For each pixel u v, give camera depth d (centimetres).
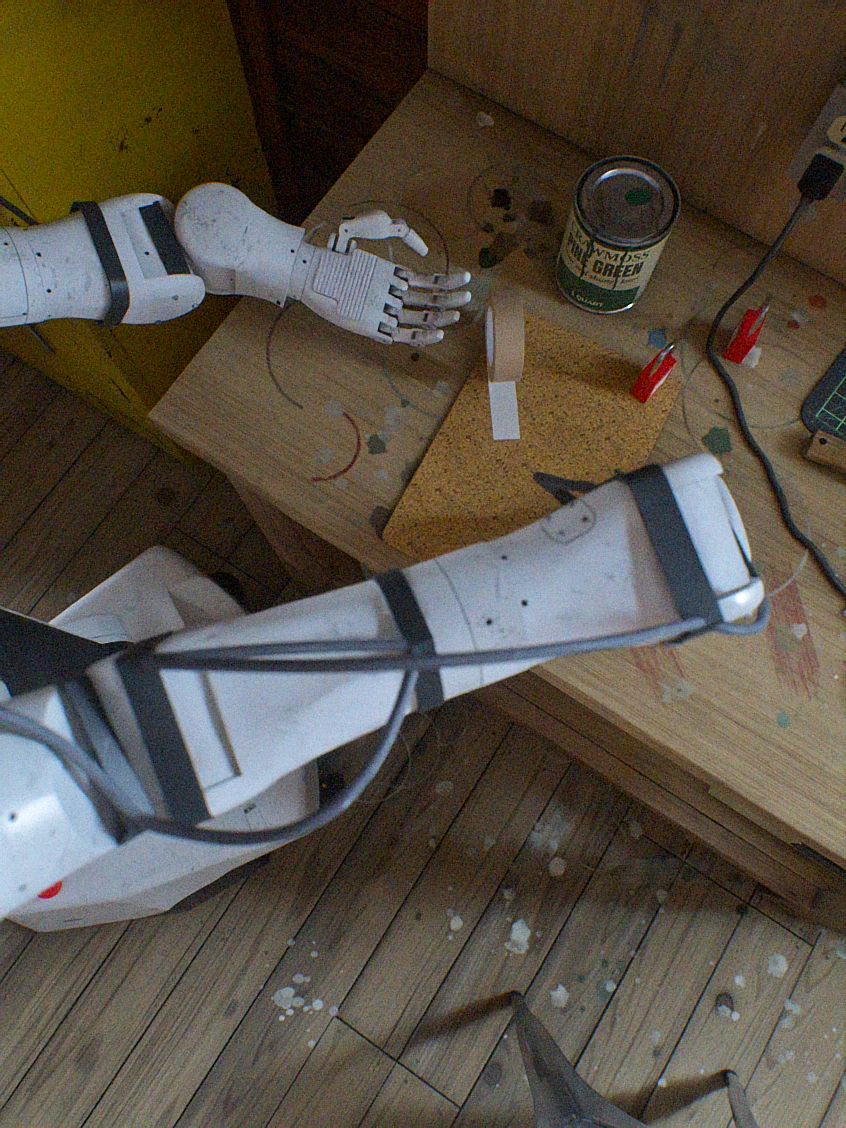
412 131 98.3
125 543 178.3
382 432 87.7
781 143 81.9
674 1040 152.5
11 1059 151.5
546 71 90.9
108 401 169.2
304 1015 153.6
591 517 45.1
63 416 186.3
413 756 166.3
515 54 91.4
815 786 78.0
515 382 88.9
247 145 134.6
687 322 91.4
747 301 92.1
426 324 80.7
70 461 183.4
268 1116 149.1
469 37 93.0
